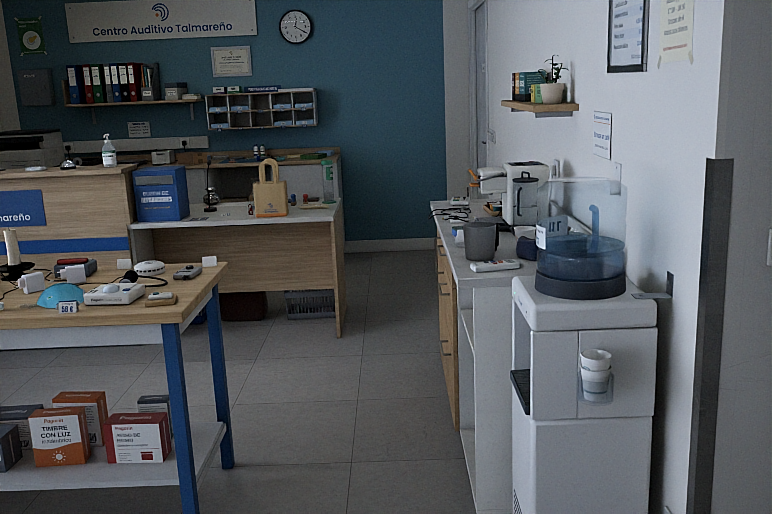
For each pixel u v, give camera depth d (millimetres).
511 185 2852
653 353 1867
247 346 4367
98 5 6192
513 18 4047
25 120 6433
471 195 6466
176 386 2319
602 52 2393
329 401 3560
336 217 4485
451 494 2718
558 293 1900
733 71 1550
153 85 6147
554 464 1938
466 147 6473
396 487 2780
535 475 1946
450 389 3183
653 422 2045
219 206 4785
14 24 6251
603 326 1853
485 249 2429
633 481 1949
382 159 6499
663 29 1854
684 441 1825
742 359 1695
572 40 2775
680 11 1743
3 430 2594
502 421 2350
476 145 6333
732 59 1544
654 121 1946
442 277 3434
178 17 6212
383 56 6300
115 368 4105
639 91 2054
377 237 6659
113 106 6403
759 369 1701
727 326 1677
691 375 1765
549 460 1936
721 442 1743
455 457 2983
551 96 2763
